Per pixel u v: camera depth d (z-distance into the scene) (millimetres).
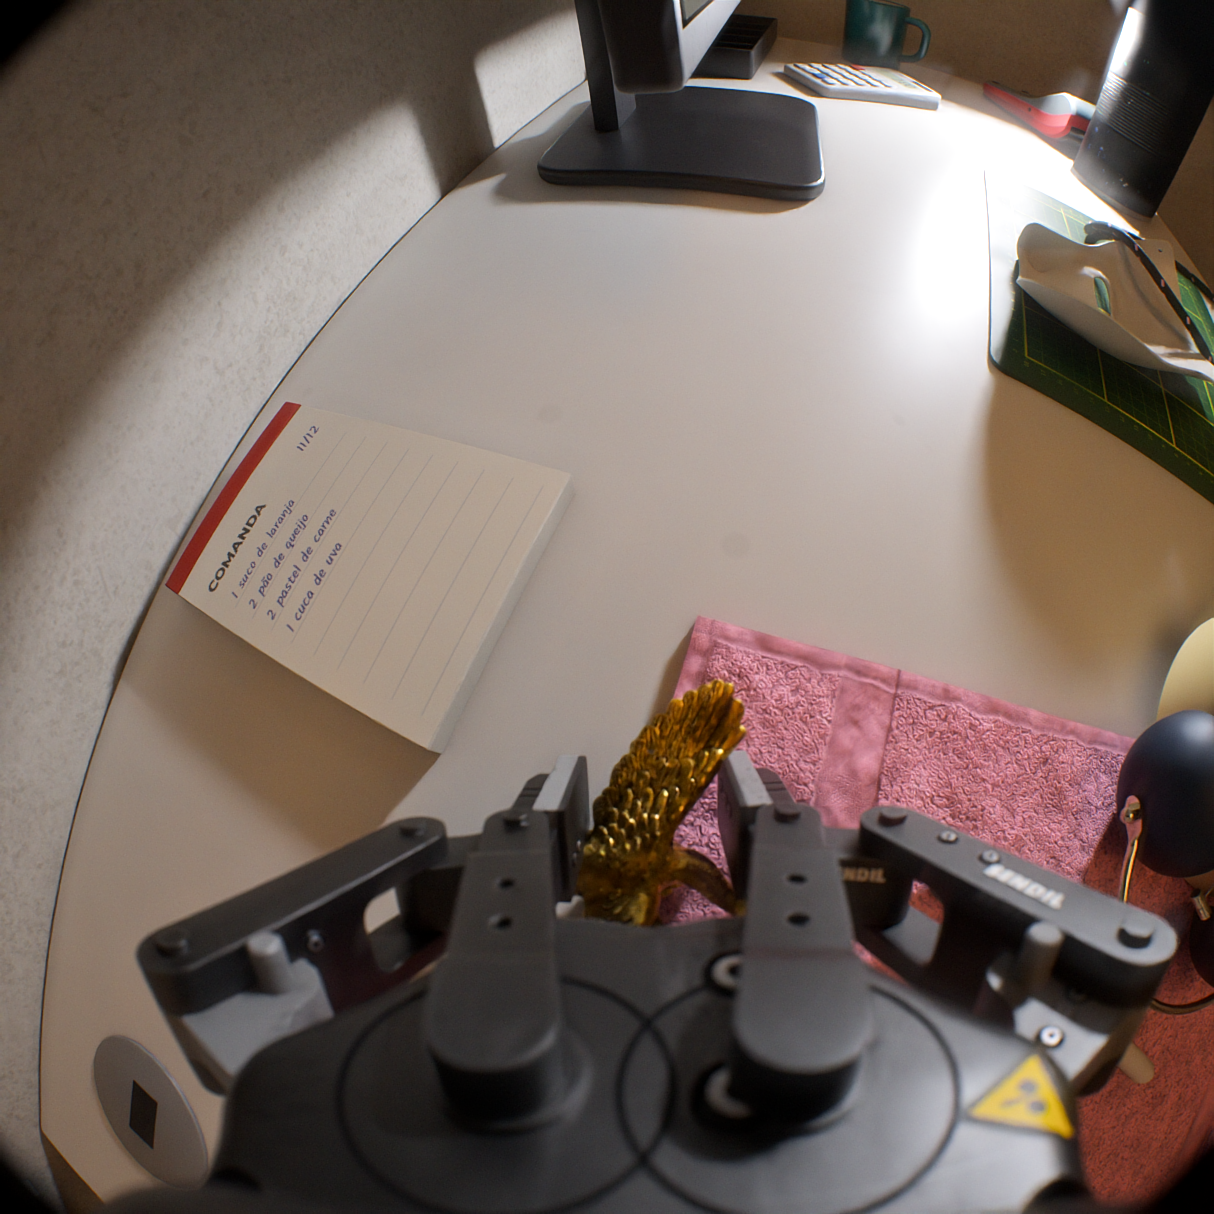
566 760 131
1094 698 139
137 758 169
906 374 195
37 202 85
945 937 61
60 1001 128
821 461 183
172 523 203
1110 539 158
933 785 135
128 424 165
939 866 64
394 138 235
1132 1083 79
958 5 330
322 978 62
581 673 164
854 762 141
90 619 168
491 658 169
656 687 160
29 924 132
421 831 89
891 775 138
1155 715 132
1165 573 149
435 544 173
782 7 448
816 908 54
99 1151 96
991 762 135
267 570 179
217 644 183
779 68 384
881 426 186
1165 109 151
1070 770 129
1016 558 161
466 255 258
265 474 197
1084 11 225
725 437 191
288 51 141
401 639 162
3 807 127
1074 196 267
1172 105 142
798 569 169
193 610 191
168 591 197
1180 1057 76
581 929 64
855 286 219
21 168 71
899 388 193
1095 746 130
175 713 174
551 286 236
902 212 247
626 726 157
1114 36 228
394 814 154
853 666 151
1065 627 149
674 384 203
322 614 169
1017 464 175
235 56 120
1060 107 268
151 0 69
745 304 218
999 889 55
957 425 184
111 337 142
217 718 172
